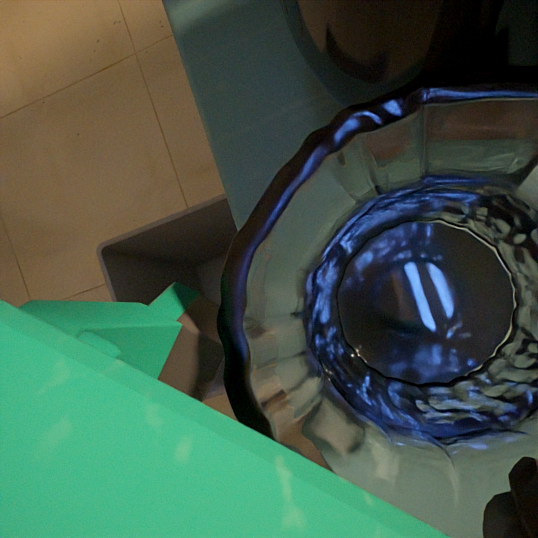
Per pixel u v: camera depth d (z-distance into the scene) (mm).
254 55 293
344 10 134
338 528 55
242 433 62
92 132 1296
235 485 54
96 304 89
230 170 299
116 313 89
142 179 1273
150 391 61
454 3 110
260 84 293
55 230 1333
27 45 1322
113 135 1284
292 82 289
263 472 57
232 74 296
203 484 52
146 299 1000
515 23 110
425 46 126
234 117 297
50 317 79
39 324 64
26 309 79
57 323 79
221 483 53
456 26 116
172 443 55
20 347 58
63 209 1325
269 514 53
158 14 1243
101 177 1297
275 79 291
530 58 120
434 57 129
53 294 1343
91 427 53
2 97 1345
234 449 58
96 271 1313
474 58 124
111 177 1291
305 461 63
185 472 53
